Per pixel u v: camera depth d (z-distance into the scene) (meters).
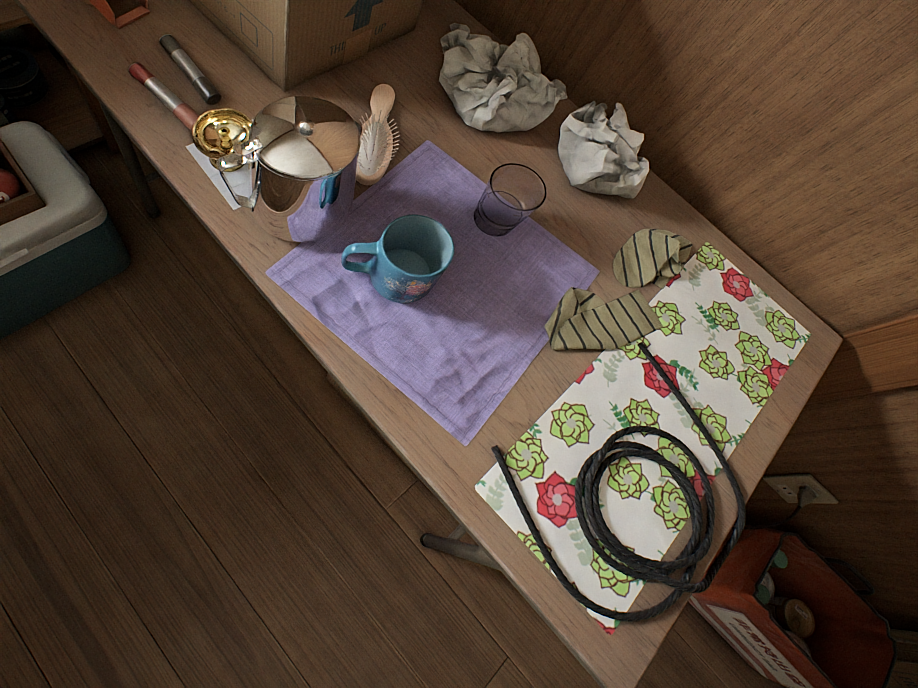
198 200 0.722
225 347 1.353
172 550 1.124
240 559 1.142
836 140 0.737
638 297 0.799
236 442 1.252
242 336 1.375
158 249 1.439
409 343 0.688
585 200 0.872
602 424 0.691
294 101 0.626
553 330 0.735
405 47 0.955
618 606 0.590
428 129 0.873
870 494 1.033
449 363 0.687
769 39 0.728
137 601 1.070
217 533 1.156
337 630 1.118
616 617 0.577
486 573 1.231
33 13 0.814
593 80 0.971
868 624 1.149
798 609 1.260
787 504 1.221
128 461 1.185
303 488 1.236
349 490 1.255
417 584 1.191
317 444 1.289
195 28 0.870
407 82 0.914
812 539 1.226
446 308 0.724
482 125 0.861
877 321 0.834
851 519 1.105
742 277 0.865
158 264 1.419
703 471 0.680
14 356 1.236
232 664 1.055
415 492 1.283
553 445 0.664
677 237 0.870
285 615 1.111
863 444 0.981
